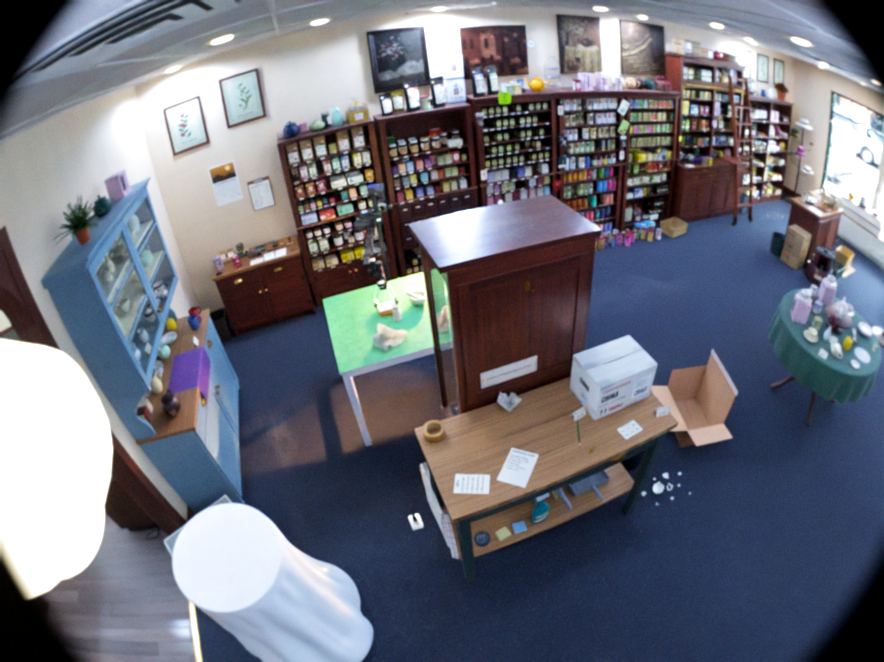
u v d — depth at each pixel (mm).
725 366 3526
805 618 1623
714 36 4581
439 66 4056
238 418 3600
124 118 2846
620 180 5135
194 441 2455
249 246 4469
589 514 2672
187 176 3807
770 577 1972
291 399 3746
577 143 4719
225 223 4233
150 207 2714
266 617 1444
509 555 2519
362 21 3549
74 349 1822
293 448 3321
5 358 199
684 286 4528
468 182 4739
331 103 3945
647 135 5037
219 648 1992
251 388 3887
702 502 2567
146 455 2388
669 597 2094
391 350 2942
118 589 2206
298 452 3288
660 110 4904
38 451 185
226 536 1597
